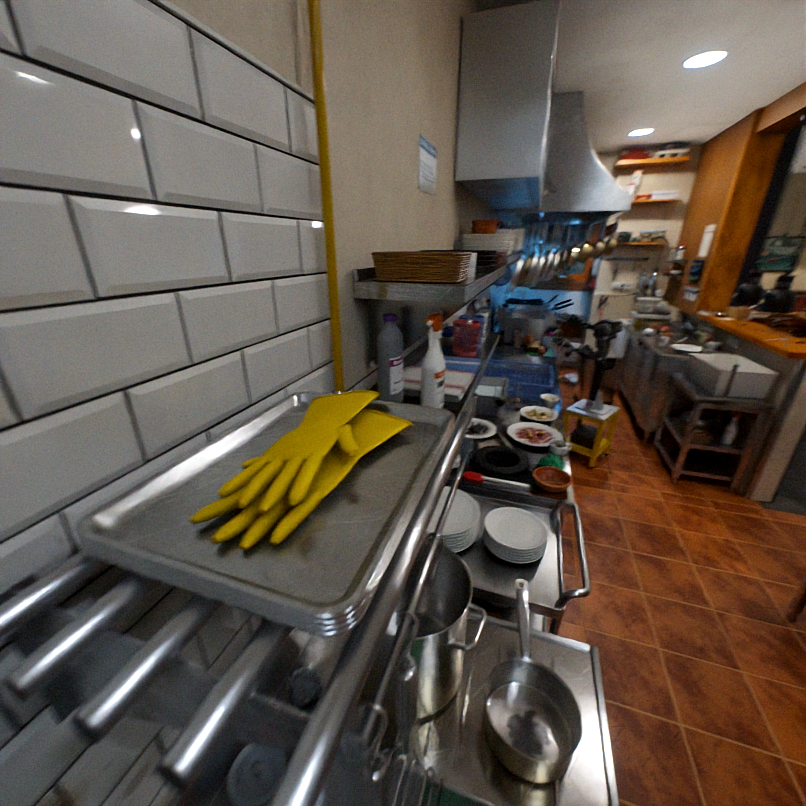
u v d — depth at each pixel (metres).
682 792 1.339
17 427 0.359
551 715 0.788
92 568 0.376
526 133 1.700
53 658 0.286
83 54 0.368
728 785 1.356
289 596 0.308
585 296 5.672
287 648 0.855
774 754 1.440
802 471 3.251
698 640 1.855
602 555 2.365
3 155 0.324
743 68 2.523
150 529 0.383
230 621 0.640
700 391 2.893
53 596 0.346
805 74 2.610
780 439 2.682
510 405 2.343
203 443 0.572
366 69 0.911
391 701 0.764
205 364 0.560
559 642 0.938
